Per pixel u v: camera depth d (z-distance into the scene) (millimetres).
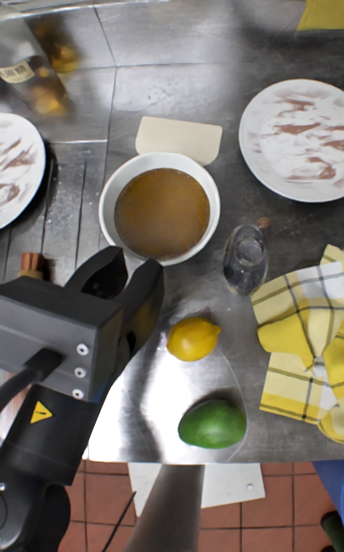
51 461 218
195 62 521
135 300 289
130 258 375
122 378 416
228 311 434
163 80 516
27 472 206
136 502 1107
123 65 522
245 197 470
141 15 428
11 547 171
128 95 510
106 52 492
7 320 156
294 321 398
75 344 154
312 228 459
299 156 476
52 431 227
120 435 400
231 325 430
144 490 1117
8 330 158
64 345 155
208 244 455
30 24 424
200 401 410
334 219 462
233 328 429
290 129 487
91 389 161
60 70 523
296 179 468
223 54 505
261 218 455
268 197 470
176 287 442
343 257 431
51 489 226
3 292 158
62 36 453
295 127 487
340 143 481
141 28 450
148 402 409
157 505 607
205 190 415
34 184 452
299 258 450
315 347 407
